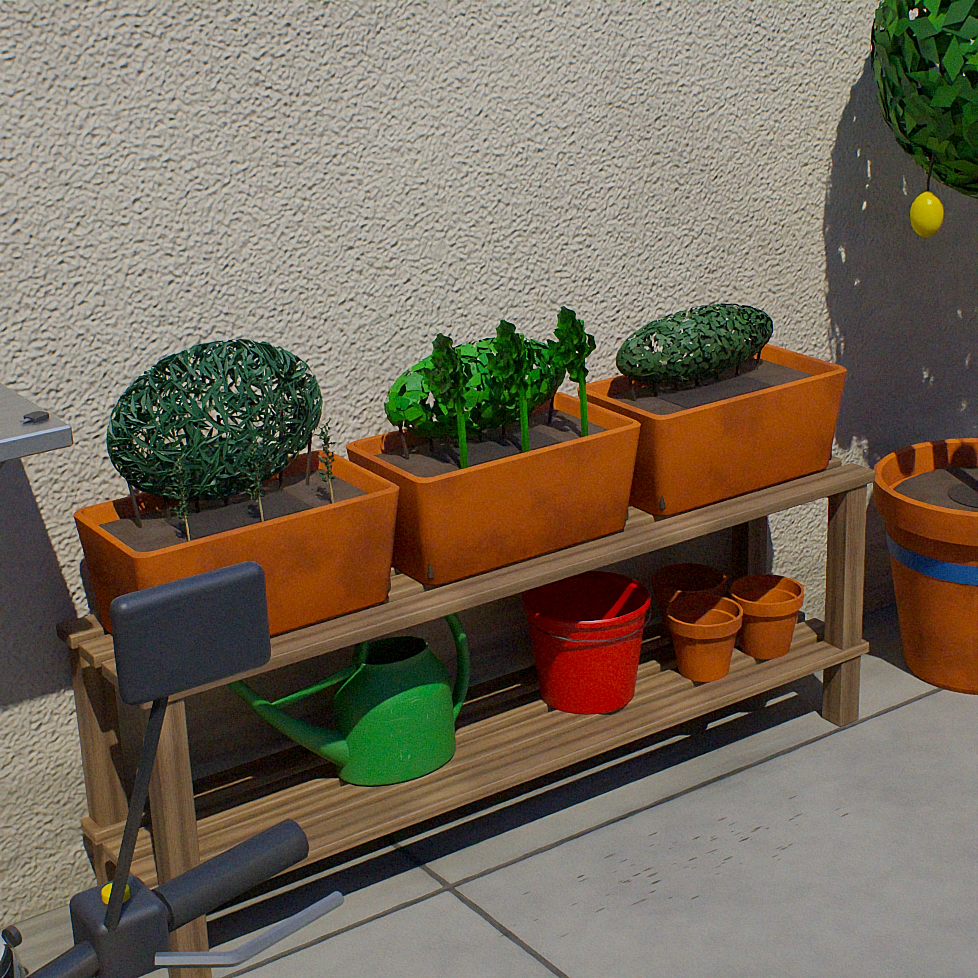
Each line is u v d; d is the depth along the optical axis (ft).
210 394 8.999
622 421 10.196
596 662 10.517
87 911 3.924
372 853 10.351
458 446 10.076
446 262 10.270
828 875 9.984
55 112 8.779
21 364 9.015
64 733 9.691
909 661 12.177
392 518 9.321
